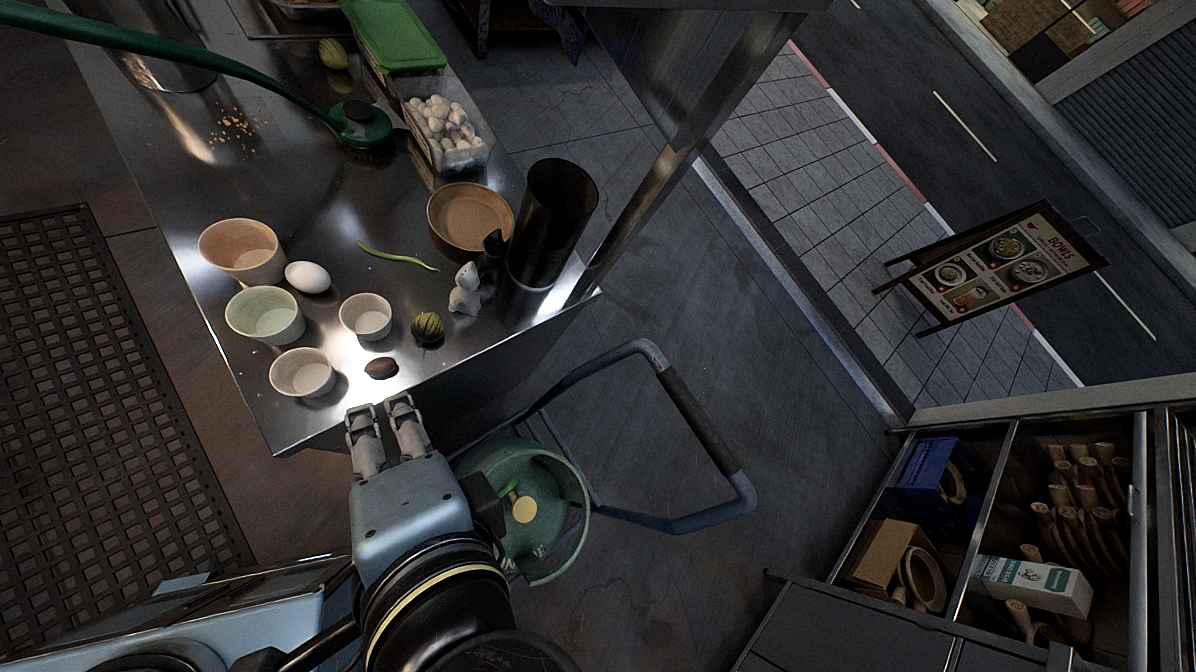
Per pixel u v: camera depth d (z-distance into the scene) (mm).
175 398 1033
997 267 2127
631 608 1260
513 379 1088
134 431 980
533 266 547
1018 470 1426
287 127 563
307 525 1038
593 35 2489
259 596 585
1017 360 2960
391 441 822
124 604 866
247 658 156
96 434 952
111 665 434
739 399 1773
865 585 1342
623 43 203
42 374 960
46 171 1124
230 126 532
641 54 219
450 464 1133
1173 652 763
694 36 232
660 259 1931
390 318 469
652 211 452
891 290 2662
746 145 2681
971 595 1098
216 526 972
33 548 848
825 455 1838
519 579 829
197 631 500
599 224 1867
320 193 544
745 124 2791
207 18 583
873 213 3008
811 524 1655
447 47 1945
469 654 113
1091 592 1008
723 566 1433
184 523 953
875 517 1584
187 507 963
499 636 117
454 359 524
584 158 2008
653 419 1563
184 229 463
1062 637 1062
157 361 1049
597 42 2475
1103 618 1152
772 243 2343
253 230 455
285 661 156
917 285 2387
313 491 1070
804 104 3311
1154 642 848
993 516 1270
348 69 644
